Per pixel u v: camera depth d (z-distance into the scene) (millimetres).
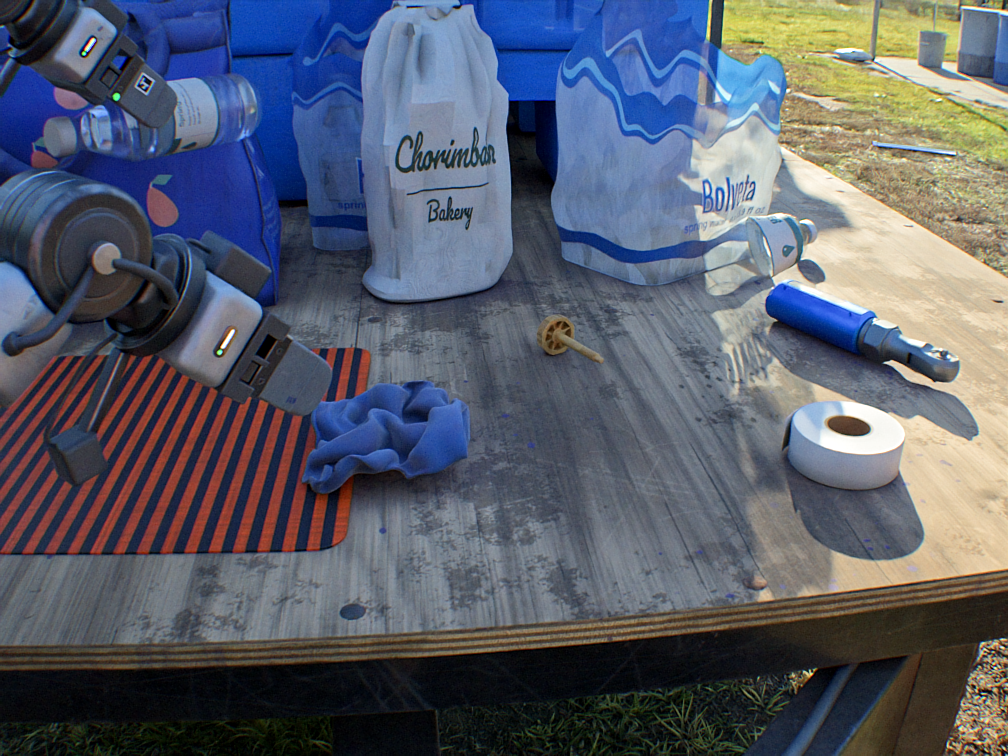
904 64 9547
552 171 1428
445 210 979
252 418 745
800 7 18907
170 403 764
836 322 895
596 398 801
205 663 509
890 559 595
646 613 544
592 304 1005
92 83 676
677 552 601
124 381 799
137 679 511
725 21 13328
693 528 626
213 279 497
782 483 681
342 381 813
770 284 1082
